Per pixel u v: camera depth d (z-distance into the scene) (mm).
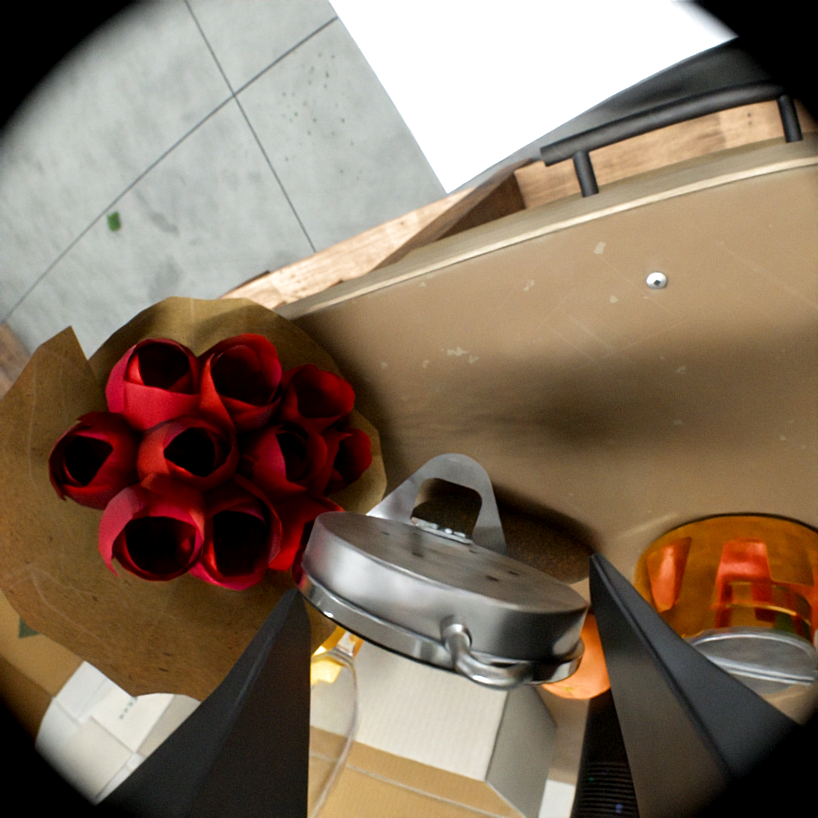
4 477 142
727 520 198
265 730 75
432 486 275
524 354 195
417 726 358
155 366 183
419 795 442
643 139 635
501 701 348
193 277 1483
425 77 200
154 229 1413
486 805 407
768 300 143
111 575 191
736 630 173
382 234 903
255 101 1029
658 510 219
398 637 78
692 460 194
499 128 204
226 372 199
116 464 152
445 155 221
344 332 225
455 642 69
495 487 254
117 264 1589
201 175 1219
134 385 147
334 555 92
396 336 214
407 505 158
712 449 187
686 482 203
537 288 174
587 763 294
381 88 917
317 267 1011
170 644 170
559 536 233
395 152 996
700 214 136
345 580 87
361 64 897
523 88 189
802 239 127
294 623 94
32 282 1896
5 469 143
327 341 233
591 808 262
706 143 603
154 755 60
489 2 171
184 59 1012
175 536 157
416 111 212
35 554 148
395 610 81
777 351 152
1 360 2206
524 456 231
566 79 180
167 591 218
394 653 78
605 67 172
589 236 155
